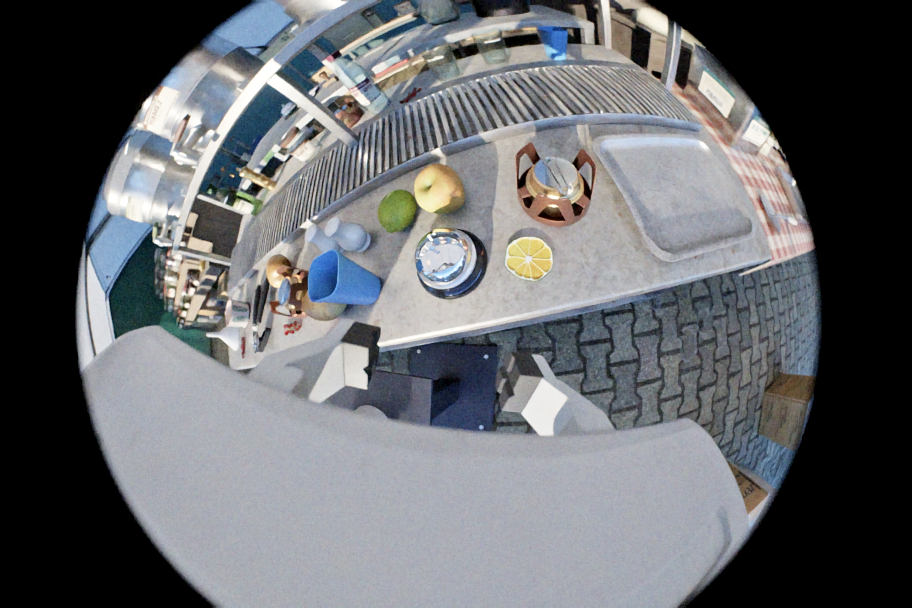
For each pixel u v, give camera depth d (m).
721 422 0.507
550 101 0.237
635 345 0.807
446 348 1.113
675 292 0.734
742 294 0.507
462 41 1.139
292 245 0.461
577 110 0.221
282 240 0.447
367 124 0.424
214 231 1.193
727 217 0.139
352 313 0.360
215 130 0.166
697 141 0.138
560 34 0.166
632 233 0.219
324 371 0.060
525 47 0.286
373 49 0.431
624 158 0.217
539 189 0.223
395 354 1.228
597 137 0.220
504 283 0.277
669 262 0.197
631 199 0.216
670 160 0.182
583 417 0.054
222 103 0.127
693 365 0.659
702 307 0.656
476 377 1.048
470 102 0.318
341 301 0.284
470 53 1.311
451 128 0.325
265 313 0.487
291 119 0.530
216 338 2.746
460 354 1.085
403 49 0.340
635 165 0.210
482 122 0.304
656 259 0.205
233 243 1.408
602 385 0.848
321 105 0.257
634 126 0.206
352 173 0.366
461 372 1.076
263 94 1.318
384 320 0.335
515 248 0.272
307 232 0.314
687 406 0.645
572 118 0.232
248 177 0.473
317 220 0.415
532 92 0.249
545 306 0.257
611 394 0.826
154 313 1.644
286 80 0.162
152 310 1.595
